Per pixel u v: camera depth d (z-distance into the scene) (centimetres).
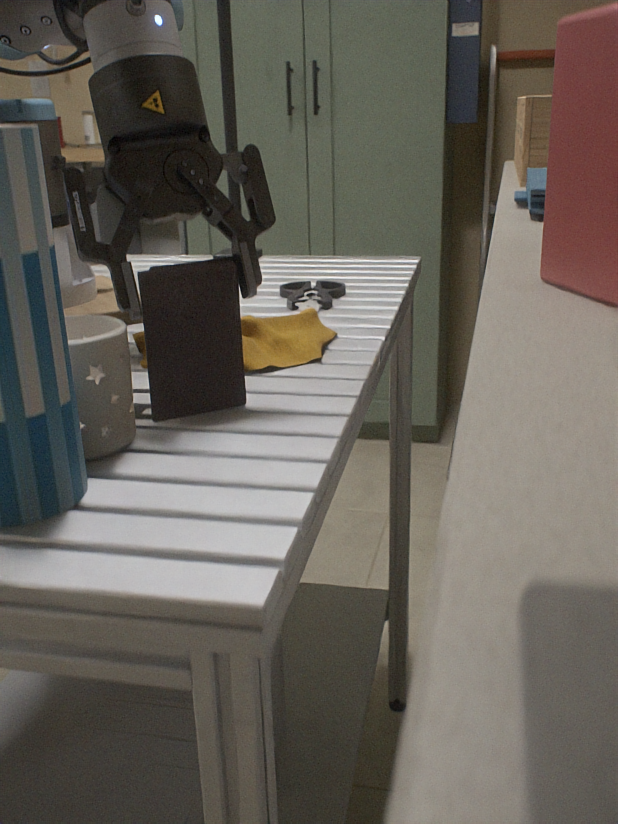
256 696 39.4
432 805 11.1
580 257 39.0
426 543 198.0
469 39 213.6
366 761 132.7
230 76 111.8
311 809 95.7
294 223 236.7
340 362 71.1
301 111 225.6
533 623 12.9
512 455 22.0
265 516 44.4
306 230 236.6
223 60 111.0
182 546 41.5
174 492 47.5
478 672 13.6
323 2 214.9
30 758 79.6
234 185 116.6
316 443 53.8
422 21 211.1
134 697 87.4
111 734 82.3
